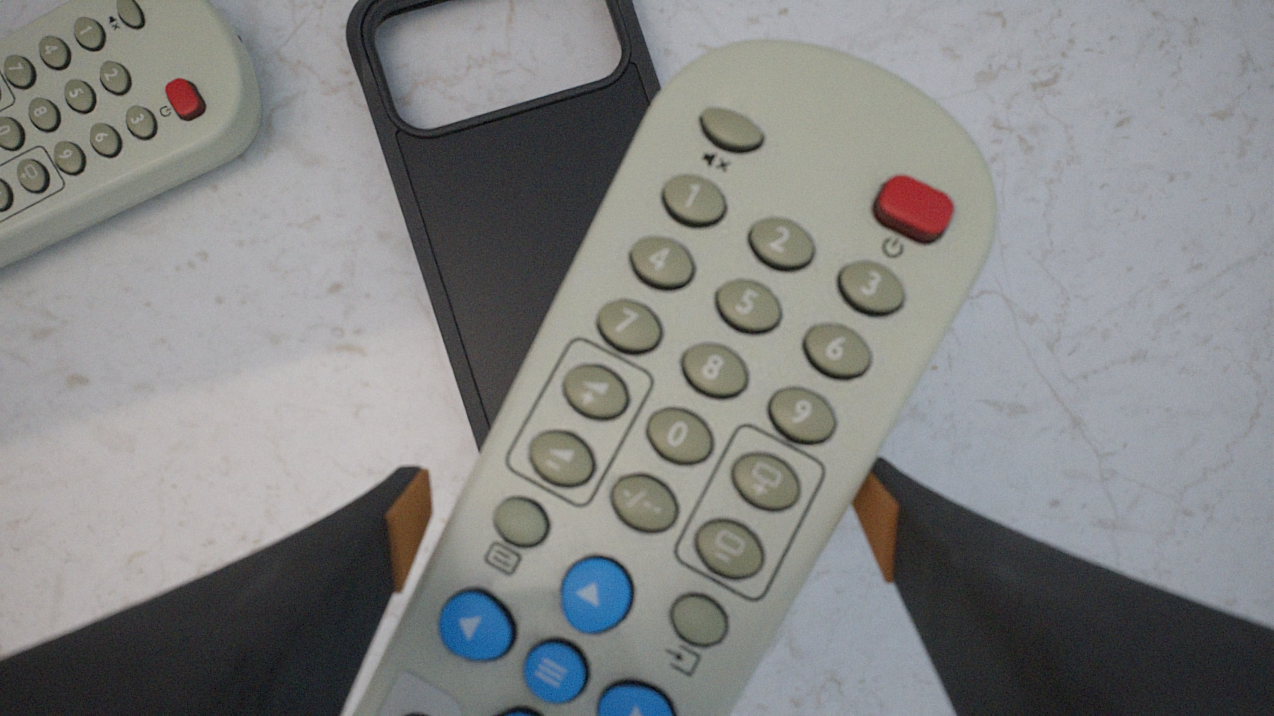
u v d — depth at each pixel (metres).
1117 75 0.279
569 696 0.113
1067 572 0.090
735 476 0.118
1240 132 0.281
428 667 0.116
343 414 0.254
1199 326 0.275
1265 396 0.274
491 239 0.249
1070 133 0.277
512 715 0.113
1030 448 0.268
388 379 0.256
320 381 0.254
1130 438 0.270
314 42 0.262
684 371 0.122
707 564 0.117
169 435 0.250
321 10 0.263
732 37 0.271
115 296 0.252
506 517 0.117
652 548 0.118
